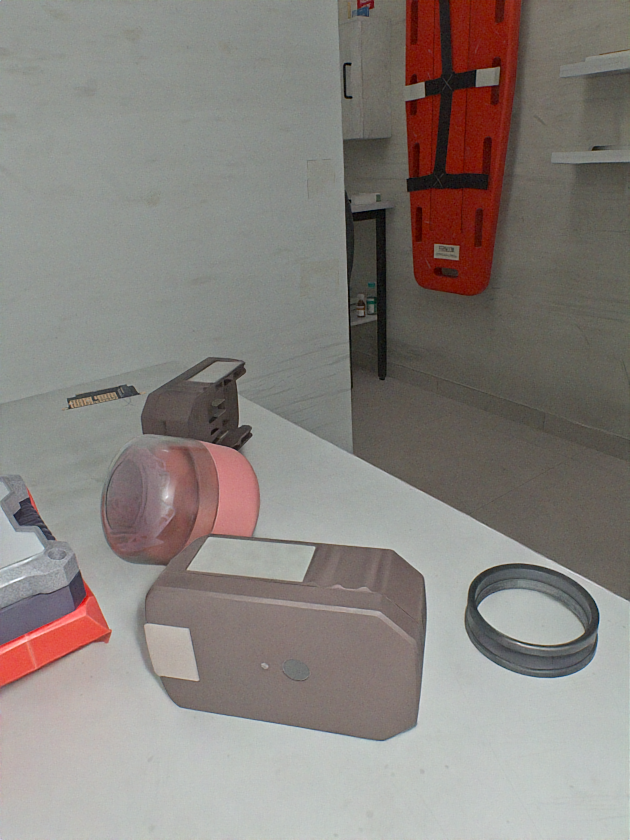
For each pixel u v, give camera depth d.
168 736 0.272
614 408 1.953
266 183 0.790
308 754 0.260
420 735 0.265
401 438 2.206
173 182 0.716
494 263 2.168
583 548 1.559
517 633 0.317
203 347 0.805
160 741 0.269
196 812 0.239
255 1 0.711
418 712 0.276
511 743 0.260
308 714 0.264
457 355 2.437
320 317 0.910
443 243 2.199
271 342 0.869
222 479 0.348
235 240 0.787
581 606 0.319
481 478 1.912
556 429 2.145
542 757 0.253
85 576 0.381
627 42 1.623
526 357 2.172
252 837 0.229
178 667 0.272
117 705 0.289
